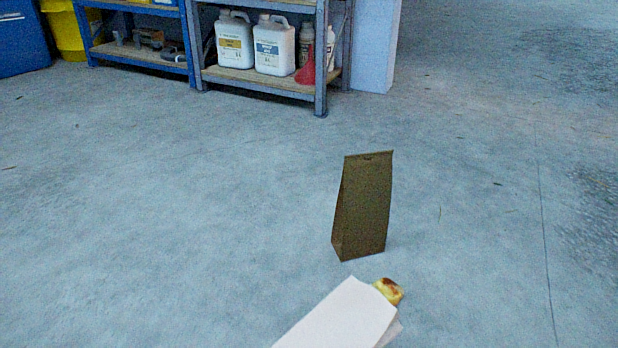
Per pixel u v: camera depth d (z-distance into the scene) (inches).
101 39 99.59
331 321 33.68
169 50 88.42
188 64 81.30
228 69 80.53
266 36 74.21
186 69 82.16
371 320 33.49
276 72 76.56
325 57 67.71
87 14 94.09
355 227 39.72
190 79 82.81
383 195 38.97
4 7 84.16
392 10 74.36
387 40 77.06
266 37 74.39
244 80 76.16
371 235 40.89
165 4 78.04
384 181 38.35
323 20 64.23
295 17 83.18
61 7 90.67
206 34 94.65
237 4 69.73
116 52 89.36
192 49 78.17
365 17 77.01
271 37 73.79
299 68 81.91
